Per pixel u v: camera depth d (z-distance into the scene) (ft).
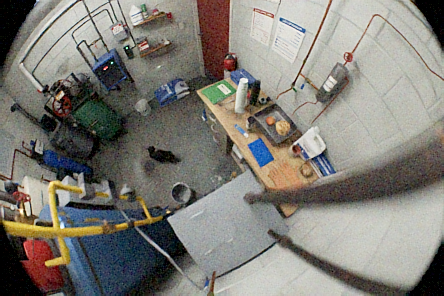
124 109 6.833
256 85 3.106
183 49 6.100
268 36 2.520
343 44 1.248
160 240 2.813
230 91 3.976
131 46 4.207
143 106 7.238
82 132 4.860
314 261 0.696
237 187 2.332
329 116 2.399
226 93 3.941
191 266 2.782
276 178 2.999
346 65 1.446
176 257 4.305
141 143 6.529
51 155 2.653
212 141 6.600
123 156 6.219
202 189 5.723
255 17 2.361
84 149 4.978
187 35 5.454
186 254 4.237
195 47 6.389
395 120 0.976
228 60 4.105
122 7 2.337
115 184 5.596
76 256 0.535
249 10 2.322
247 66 4.032
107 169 5.883
